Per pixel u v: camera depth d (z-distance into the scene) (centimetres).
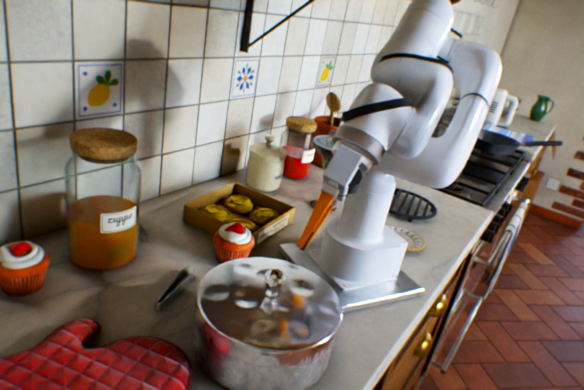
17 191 76.2
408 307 82.9
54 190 81.8
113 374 55.1
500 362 212.4
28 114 72.9
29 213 79.4
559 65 355.8
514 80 375.6
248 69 113.8
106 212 76.7
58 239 82.8
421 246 102.1
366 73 172.4
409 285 86.7
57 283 72.1
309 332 58.5
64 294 70.2
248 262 70.4
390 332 75.7
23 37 68.0
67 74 75.7
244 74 113.3
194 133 106.5
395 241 85.5
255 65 115.7
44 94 73.8
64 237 83.7
